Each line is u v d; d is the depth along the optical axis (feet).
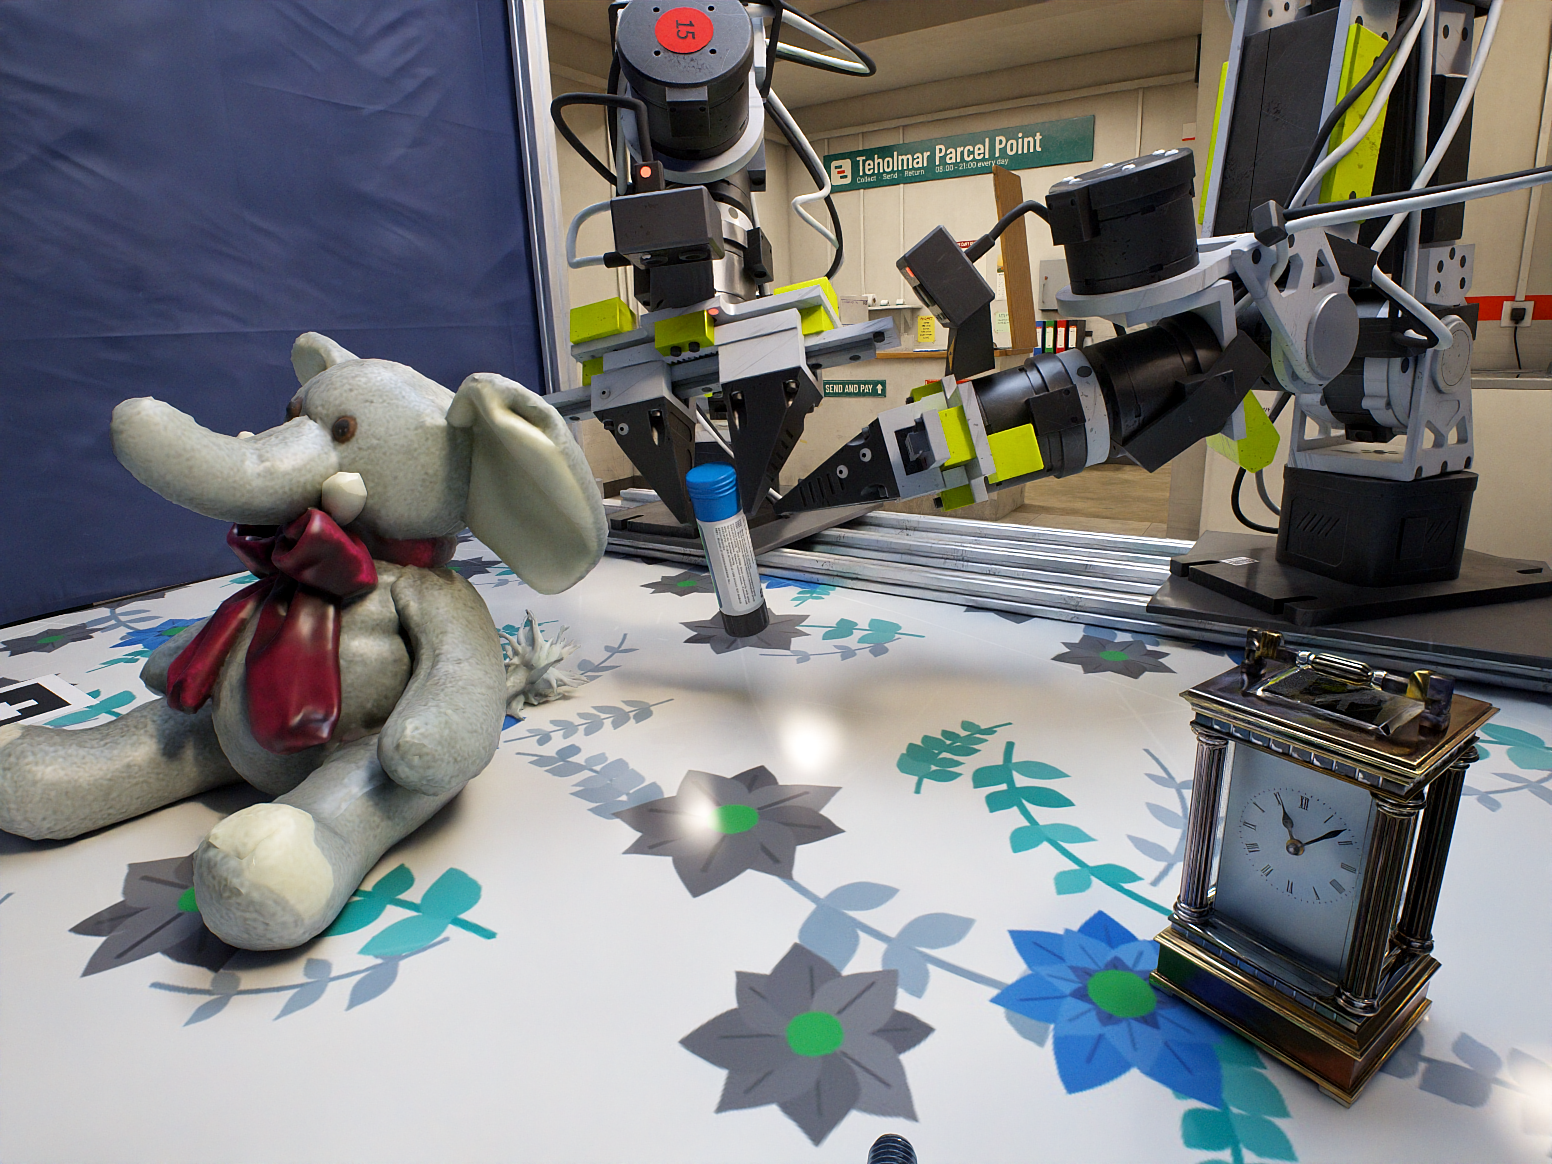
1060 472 1.360
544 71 3.175
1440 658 1.510
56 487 2.226
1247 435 1.331
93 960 0.915
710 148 1.335
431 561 1.268
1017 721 1.421
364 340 2.906
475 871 1.065
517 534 1.232
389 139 2.868
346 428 1.144
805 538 2.596
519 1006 0.841
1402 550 1.635
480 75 3.121
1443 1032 0.756
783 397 1.346
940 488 1.233
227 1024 0.823
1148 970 0.856
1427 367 1.526
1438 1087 0.700
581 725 1.468
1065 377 1.285
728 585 1.456
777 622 1.960
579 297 17.667
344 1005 0.847
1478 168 8.848
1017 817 1.141
